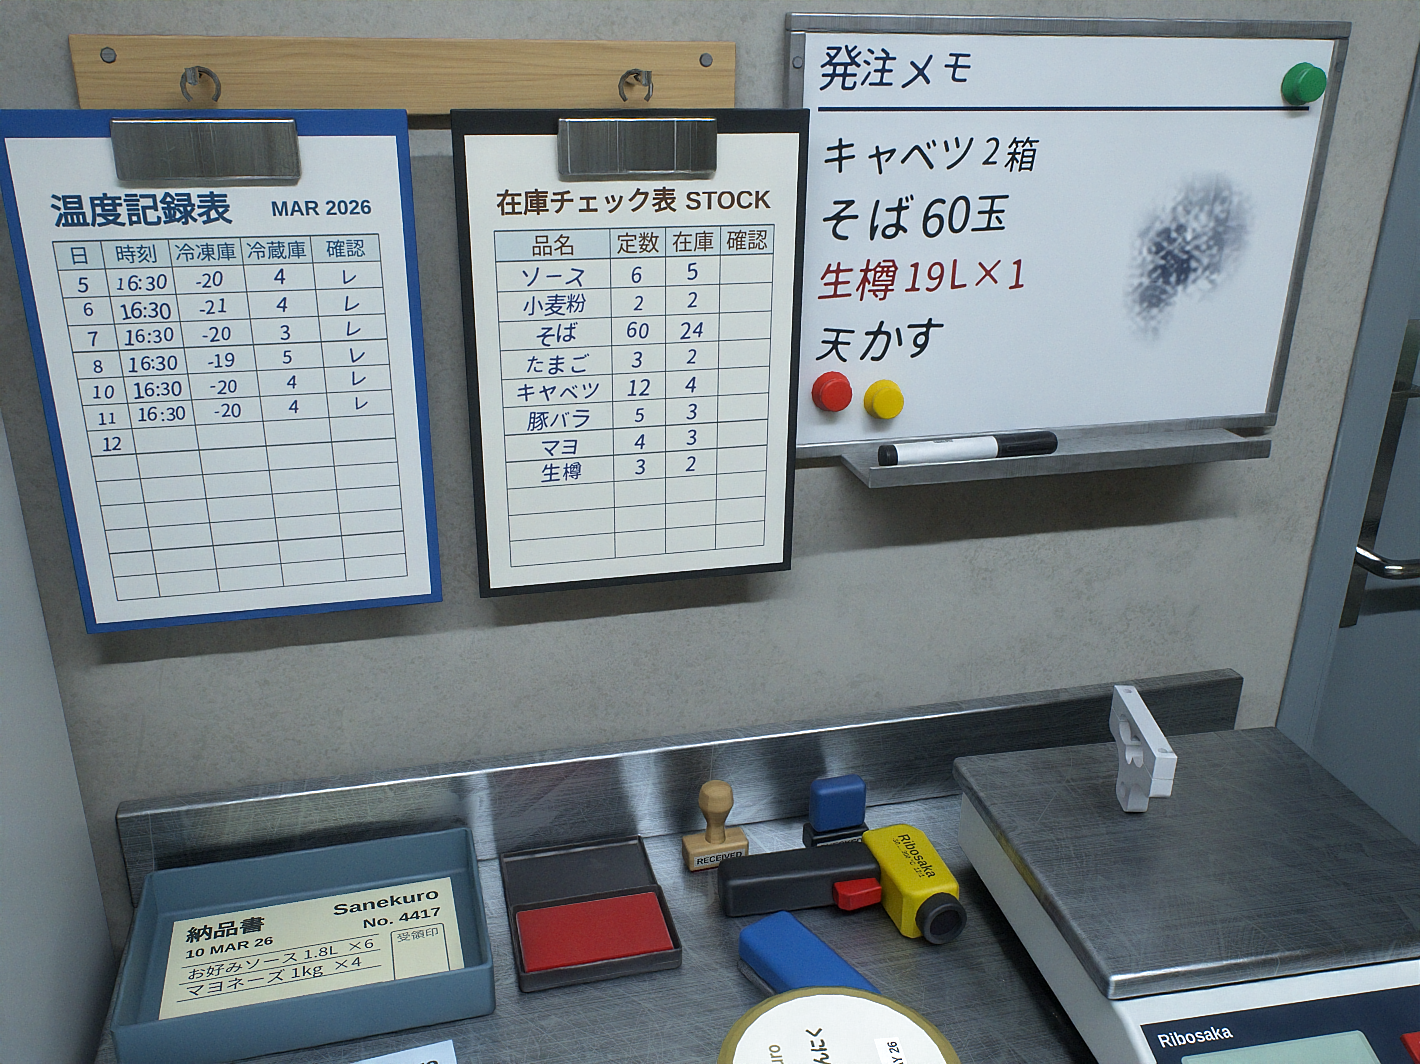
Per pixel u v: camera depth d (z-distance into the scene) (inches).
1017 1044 30.80
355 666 35.19
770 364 33.28
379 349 30.63
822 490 36.77
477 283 30.62
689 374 32.83
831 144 32.65
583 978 32.48
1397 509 46.30
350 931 33.96
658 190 30.87
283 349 30.07
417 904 35.04
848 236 33.69
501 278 30.72
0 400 30.36
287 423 30.74
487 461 32.35
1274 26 34.34
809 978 30.94
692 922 34.87
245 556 31.71
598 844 37.82
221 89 28.64
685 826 38.66
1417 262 38.75
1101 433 37.81
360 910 34.77
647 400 32.81
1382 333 39.32
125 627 31.68
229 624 33.84
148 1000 31.61
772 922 32.88
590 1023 31.28
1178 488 39.87
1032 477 38.38
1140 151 34.86
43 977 28.73
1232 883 31.27
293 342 30.07
